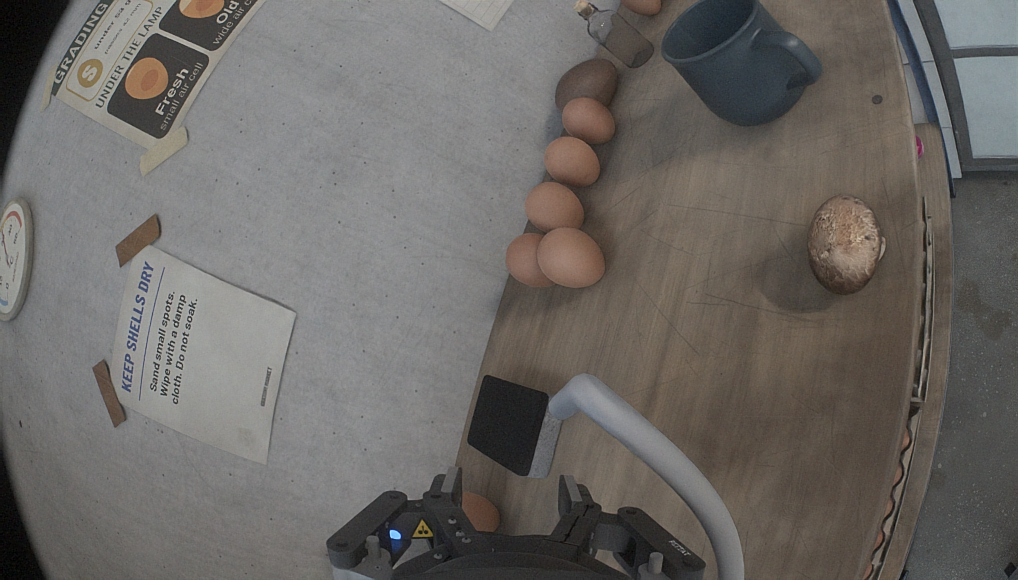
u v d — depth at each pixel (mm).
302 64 291
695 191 313
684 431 254
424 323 415
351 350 362
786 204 254
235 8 211
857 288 190
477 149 444
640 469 266
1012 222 698
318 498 328
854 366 196
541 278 356
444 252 427
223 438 259
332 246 344
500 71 453
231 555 244
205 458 243
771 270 248
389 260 386
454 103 419
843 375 198
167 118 190
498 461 326
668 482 60
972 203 790
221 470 254
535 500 322
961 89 568
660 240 322
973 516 597
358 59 334
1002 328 676
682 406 261
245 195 274
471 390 453
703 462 238
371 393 376
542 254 314
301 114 303
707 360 260
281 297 310
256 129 271
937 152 658
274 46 263
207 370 251
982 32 417
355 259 361
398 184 386
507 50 455
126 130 151
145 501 176
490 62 442
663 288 304
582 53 533
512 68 463
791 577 177
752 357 239
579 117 373
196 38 187
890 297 192
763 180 272
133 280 186
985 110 576
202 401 245
